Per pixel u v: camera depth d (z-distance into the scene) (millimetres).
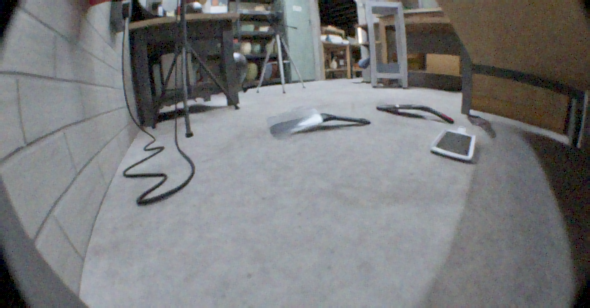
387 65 1711
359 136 453
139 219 197
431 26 1593
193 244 169
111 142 357
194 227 194
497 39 161
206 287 123
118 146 414
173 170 343
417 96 1168
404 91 1482
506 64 332
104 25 288
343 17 8281
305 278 135
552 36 54
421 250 141
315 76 3851
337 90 1619
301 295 120
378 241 164
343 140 435
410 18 1617
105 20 288
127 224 183
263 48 3275
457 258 119
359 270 137
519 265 76
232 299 115
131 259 132
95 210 186
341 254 156
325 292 121
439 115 533
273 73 3439
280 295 121
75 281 67
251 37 3174
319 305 111
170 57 988
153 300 97
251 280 134
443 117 522
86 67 213
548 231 80
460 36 215
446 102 942
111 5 305
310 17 3372
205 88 1092
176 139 518
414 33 2092
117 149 399
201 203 240
